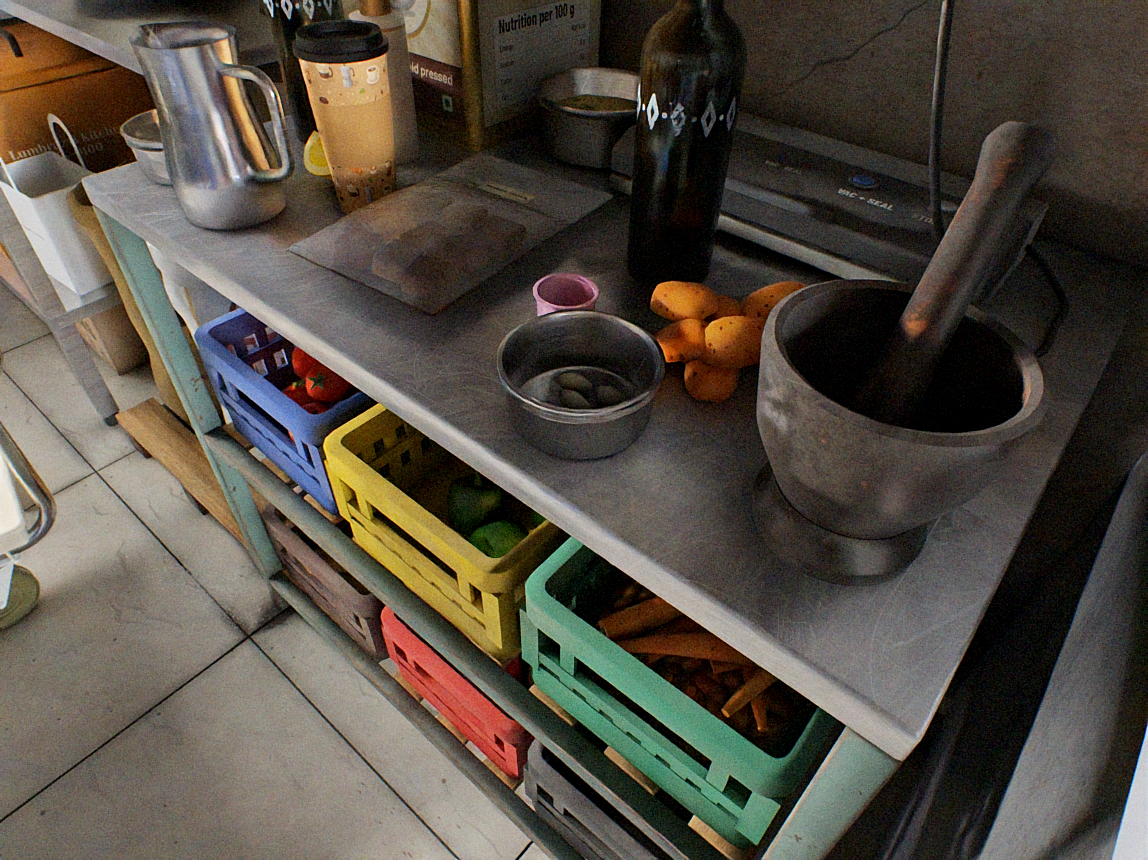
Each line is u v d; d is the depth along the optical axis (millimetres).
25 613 1269
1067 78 652
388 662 1231
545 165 815
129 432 1515
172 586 1330
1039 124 684
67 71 1482
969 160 740
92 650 1230
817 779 422
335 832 1033
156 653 1230
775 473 397
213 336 917
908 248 589
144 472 1536
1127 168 657
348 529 1294
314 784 1081
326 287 618
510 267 650
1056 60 650
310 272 636
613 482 460
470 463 504
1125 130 643
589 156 798
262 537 1176
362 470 736
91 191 760
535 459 474
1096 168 672
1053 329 590
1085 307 628
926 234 590
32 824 1027
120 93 1571
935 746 997
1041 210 627
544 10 813
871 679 365
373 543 825
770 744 674
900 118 763
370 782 1086
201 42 651
